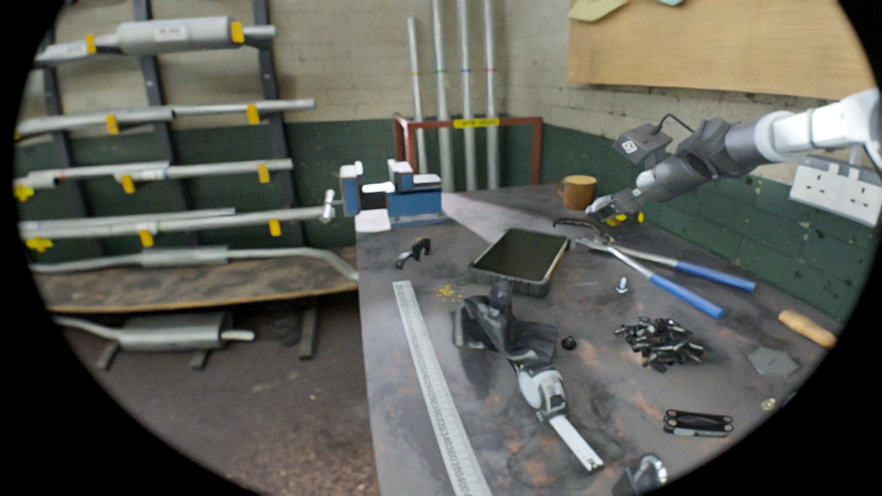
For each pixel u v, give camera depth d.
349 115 1.607
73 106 1.307
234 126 1.505
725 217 0.708
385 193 0.930
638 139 0.483
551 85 1.320
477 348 0.497
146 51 1.077
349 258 1.622
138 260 1.441
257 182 1.603
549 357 0.451
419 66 1.610
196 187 1.543
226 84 1.445
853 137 0.219
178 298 1.287
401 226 0.915
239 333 1.514
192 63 1.386
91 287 1.311
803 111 0.536
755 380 0.395
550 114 1.350
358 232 0.890
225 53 1.406
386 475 0.310
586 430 0.358
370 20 1.501
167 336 1.388
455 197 1.137
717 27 0.602
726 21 0.583
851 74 0.401
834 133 0.243
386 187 0.945
